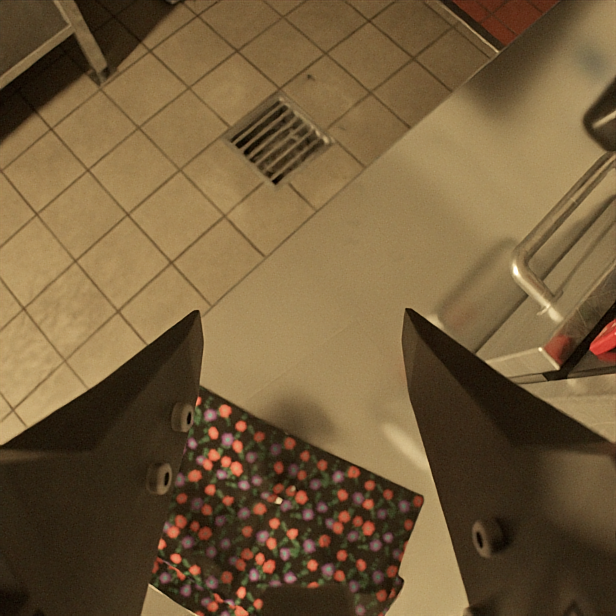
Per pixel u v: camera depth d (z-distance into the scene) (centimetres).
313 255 47.7
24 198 142.2
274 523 42.0
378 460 44.4
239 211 143.2
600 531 5.3
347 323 46.6
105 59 151.8
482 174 49.9
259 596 39.6
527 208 49.4
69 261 139.0
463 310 47.2
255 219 142.9
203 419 42.5
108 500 7.7
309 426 44.8
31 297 136.7
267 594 5.6
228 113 149.1
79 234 140.6
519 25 159.2
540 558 6.7
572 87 52.4
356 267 47.6
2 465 5.2
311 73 152.6
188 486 42.1
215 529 41.2
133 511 8.7
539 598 6.7
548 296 35.6
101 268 138.9
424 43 156.2
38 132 146.4
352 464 44.1
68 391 132.2
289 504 42.5
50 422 7.9
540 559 6.7
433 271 47.8
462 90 51.7
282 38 154.9
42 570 5.9
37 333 134.9
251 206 143.6
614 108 52.1
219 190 144.2
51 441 7.4
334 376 45.7
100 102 148.8
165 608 41.4
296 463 43.2
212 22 155.4
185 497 41.6
